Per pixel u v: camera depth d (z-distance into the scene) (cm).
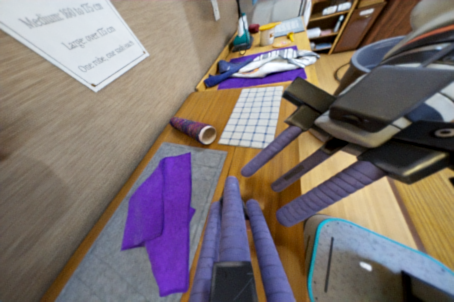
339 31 161.7
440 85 5.1
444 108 6.5
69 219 21.2
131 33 26.4
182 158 27.6
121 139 27.3
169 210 20.5
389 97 6.0
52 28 17.1
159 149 31.9
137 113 29.9
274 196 18.6
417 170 6.0
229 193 9.7
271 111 29.3
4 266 16.1
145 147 33.2
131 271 17.6
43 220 18.6
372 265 48.0
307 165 14.2
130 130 28.9
